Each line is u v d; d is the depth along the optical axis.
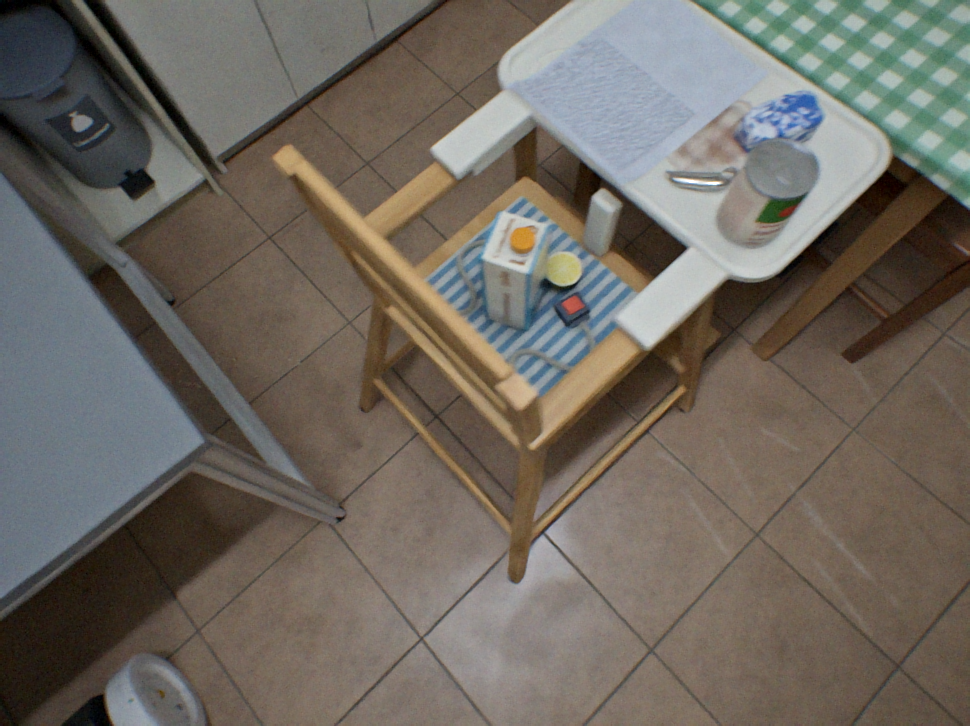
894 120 0.855
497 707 1.303
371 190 1.744
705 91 0.885
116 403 0.768
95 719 1.148
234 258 1.687
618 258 1.016
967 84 0.868
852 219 1.653
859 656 1.311
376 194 1.739
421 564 1.402
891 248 1.620
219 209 1.741
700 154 0.852
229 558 1.424
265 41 1.561
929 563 1.366
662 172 0.845
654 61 0.908
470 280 0.989
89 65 1.446
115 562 1.432
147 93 1.408
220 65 1.521
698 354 1.113
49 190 1.205
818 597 1.350
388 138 1.801
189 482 1.486
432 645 1.347
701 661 1.317
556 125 0.858
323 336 1.600
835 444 1.458
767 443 1.464
